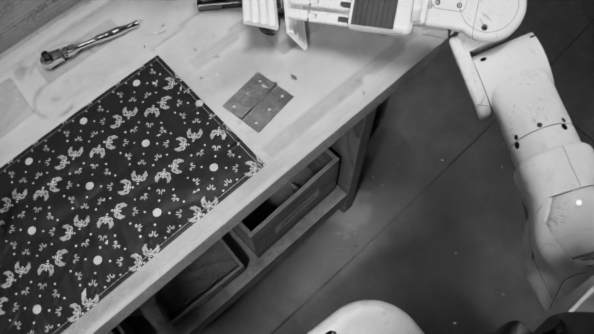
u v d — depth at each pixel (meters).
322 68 0.681
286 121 0.645
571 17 1.816
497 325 1.334
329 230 1.470
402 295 1.380
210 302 1.220
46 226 0.589
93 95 0.673
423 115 1.635
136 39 0.714
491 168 1.544
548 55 1.736
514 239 1.441
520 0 0.486
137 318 1.206
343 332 0.983
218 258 1.263
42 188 0.611
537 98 0.491
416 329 0.983
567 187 0.444
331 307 1.372
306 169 1.366
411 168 1.552
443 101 1.658
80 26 0.730
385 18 0.579
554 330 0.101
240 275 1.249
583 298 0.120
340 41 0.701
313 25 0.716
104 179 0.614
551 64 1.718
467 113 1.635
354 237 1.459
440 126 1.615
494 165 1.548
